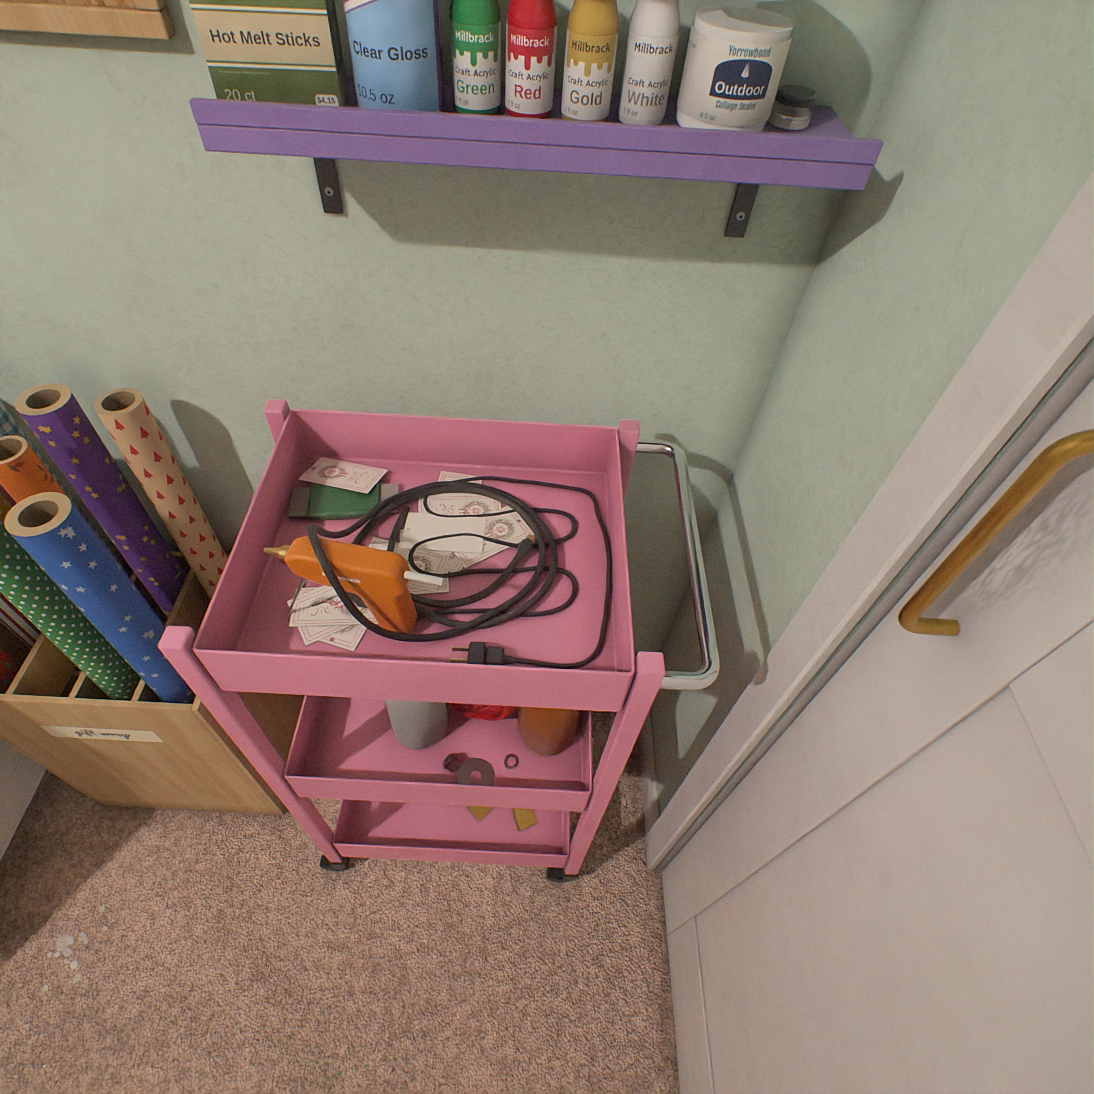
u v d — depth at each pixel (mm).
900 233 493
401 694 591
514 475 787
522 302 682
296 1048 1002
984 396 372
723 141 451
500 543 715
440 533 720
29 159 591
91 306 706
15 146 583
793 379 679
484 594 669
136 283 683
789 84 523
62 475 918
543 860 1045
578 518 748
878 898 496
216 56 452
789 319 686
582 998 1056
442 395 782
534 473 791
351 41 444
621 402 779
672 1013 1048
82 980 1045
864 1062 502
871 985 499
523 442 762
